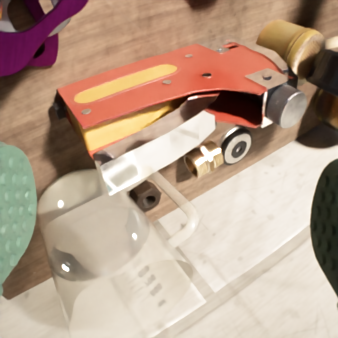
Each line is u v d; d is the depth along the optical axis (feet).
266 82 0.674
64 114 0.765
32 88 0.723
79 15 0.684
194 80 0.717
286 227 1.226
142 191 1.092
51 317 1.052
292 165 1.483
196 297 1.058
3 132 0.743
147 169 0.598
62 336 0.995
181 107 0.645
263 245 1.181
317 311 0.951
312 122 1.607
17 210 0.215
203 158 1.109
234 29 0.959
